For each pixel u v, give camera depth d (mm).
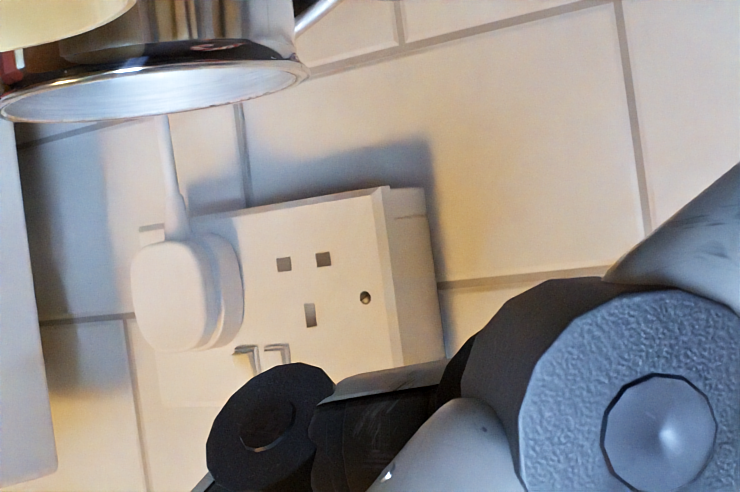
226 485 155
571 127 461
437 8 493
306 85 540
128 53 265
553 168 467
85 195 643
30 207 674
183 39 268
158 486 629
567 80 460
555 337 97
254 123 562
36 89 267
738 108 419
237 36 275
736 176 108
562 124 463
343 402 154
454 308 502
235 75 334
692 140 431
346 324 494
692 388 97
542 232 473
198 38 269
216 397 546
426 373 151
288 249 510
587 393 97
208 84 337
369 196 481
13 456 572
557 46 461
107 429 650
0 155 582
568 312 99
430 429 106
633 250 109
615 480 97
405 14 503
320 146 539
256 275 523
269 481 152
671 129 436
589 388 97
